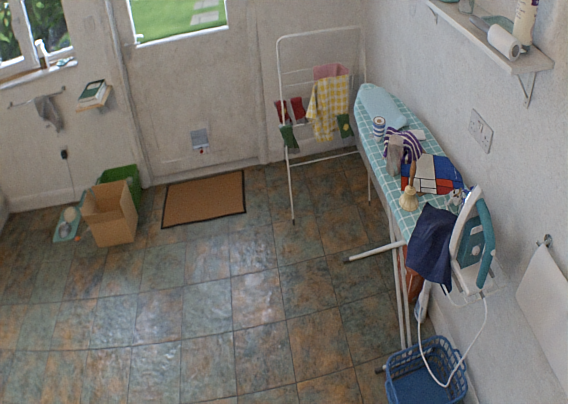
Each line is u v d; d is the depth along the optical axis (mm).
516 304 1132
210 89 2699
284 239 2398
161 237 2442
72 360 1719
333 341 1851
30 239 2402
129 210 2412
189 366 1760
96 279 2162
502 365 1218
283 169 2921
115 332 1886
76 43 2194
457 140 1489
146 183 2815
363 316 1947
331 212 2552
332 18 2560
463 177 1468
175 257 2312
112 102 2456
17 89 2195
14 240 2383
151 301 2058
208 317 1985
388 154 1390
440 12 1167
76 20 2126
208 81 2666
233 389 1673
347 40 2663
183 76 2601
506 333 1195
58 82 2274
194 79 2633
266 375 1728
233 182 2827
